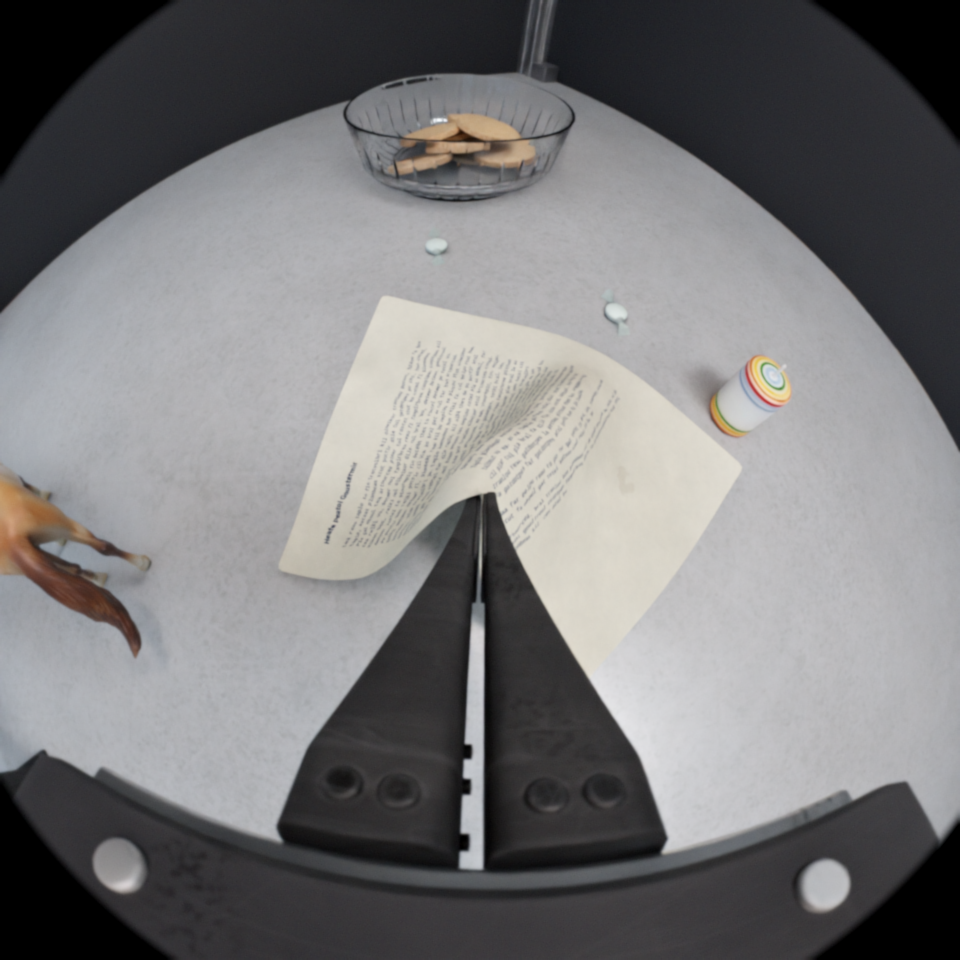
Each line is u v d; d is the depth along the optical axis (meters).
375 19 0.333
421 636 0.064
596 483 0.239
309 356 0.273
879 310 0.367
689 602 0.237
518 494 0.176
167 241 0.316
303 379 0.267
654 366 0.296
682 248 0.358
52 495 0.214
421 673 0.055
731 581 0.244
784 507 0.267
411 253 0.317
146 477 0.231
